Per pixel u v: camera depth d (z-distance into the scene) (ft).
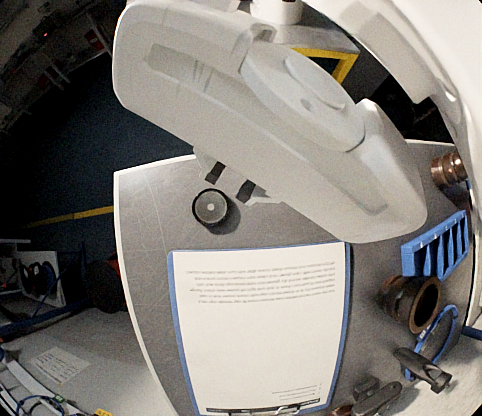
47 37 2.028
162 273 0.663
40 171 4.075
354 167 0.226
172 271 0.655
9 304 1.735
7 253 2.865
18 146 4.364
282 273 0.651
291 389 0.554
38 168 4.099
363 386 0.511
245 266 0.656
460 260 0.562
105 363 1.348
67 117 4.372
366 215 0.294
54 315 2.035
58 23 1.888
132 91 0.254
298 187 0.314
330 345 0.594
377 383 0.481
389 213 0.257
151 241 0.682
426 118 3.252
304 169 0.273
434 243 0.640
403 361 0.451
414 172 0.202
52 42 2.905
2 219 3.786
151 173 0.726
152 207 0.704
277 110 0.165
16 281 2.664
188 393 0.560
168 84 0.224
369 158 0.188
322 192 0.298
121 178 0.724
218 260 0.660
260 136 0.254
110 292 2.247
